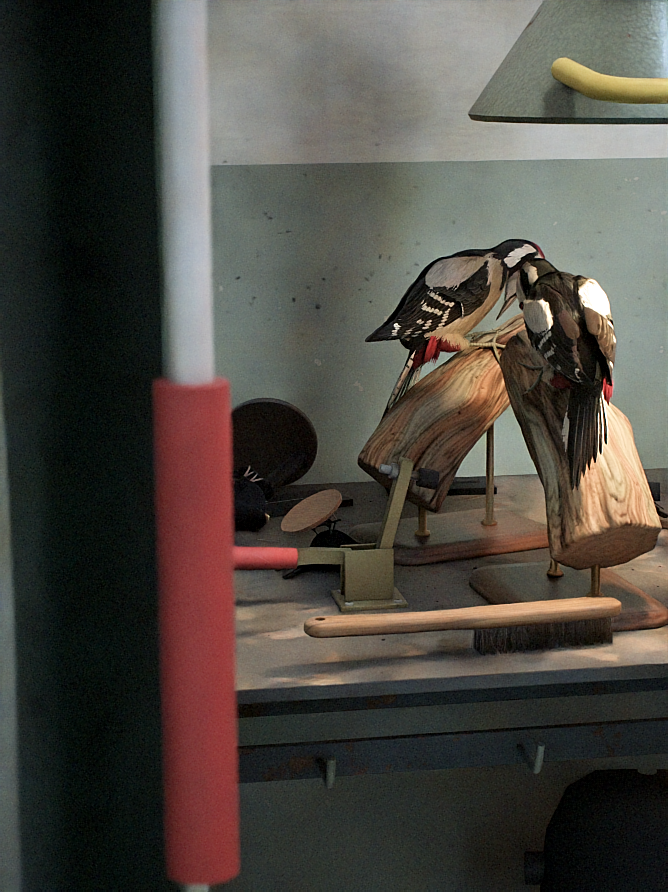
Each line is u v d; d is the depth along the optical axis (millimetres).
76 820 658
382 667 1506
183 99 489
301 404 2159
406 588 1730
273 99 2086
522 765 2293
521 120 1436
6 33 601
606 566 1642
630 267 2193
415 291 1818
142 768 653
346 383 2163
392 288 2150
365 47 2091
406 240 2142
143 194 612
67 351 629
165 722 522
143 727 650
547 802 2309
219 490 507
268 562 1658
